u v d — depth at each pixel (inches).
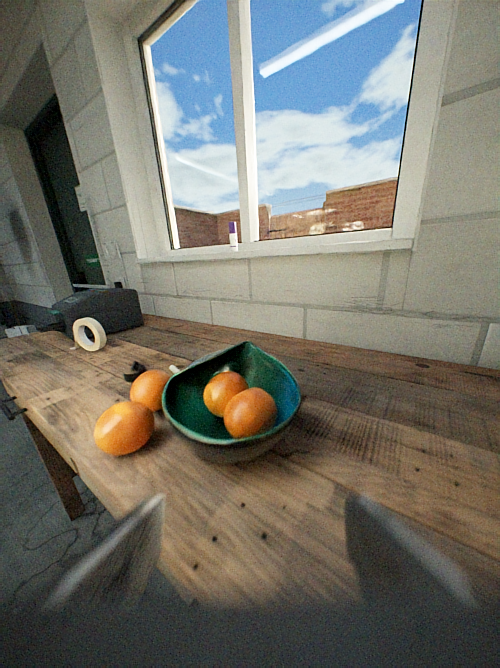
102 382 19.18
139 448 12.10
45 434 22.54
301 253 24.07
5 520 42.39
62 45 36.36
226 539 7.97
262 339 27.77
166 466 10.95
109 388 18.19
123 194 38.99
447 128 16.34
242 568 7.20
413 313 20.85
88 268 71.98
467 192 16.72
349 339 24.79
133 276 44.81
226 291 32.56
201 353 24.35
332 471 10.31
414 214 22.41
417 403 14.69
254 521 8.48
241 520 8.53
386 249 19.82
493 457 10.65
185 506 9.11
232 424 10.17
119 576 2.29
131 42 34.71
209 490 9.70
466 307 18.64
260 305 29.97
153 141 39.32
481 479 9.66
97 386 18.58
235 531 8.19
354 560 2.99
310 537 7.92
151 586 32.81
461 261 18.00
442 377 17.58
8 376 21.08
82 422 14.34
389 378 17.78
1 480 50.53
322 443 11.89
